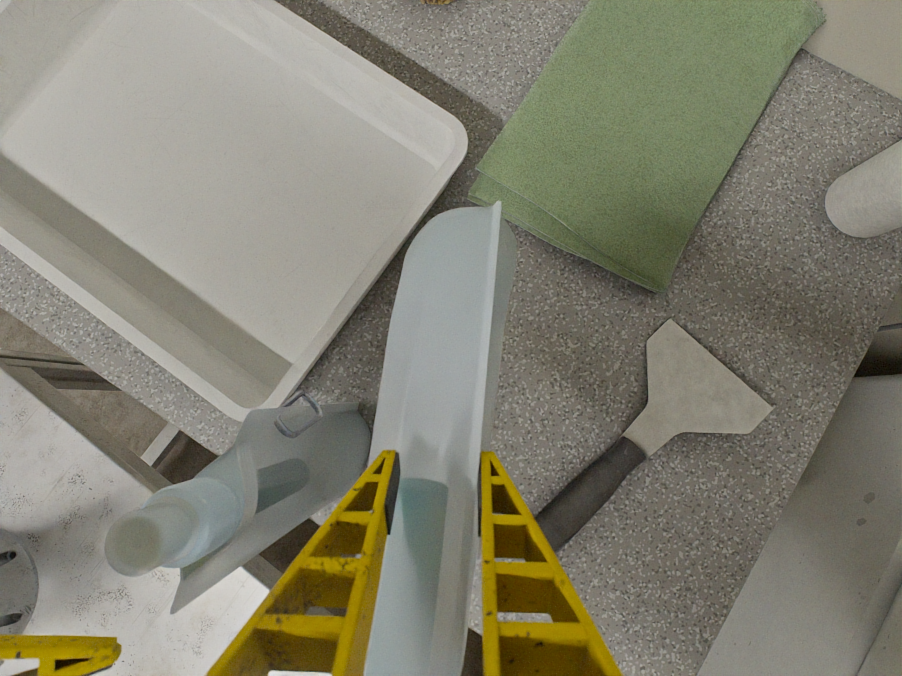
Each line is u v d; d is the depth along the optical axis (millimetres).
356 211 441
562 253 435
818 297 425
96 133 457
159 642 574
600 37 439
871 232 417
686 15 442
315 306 430
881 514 560
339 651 99
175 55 466
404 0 473
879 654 477
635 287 430
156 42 469
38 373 698
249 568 591
